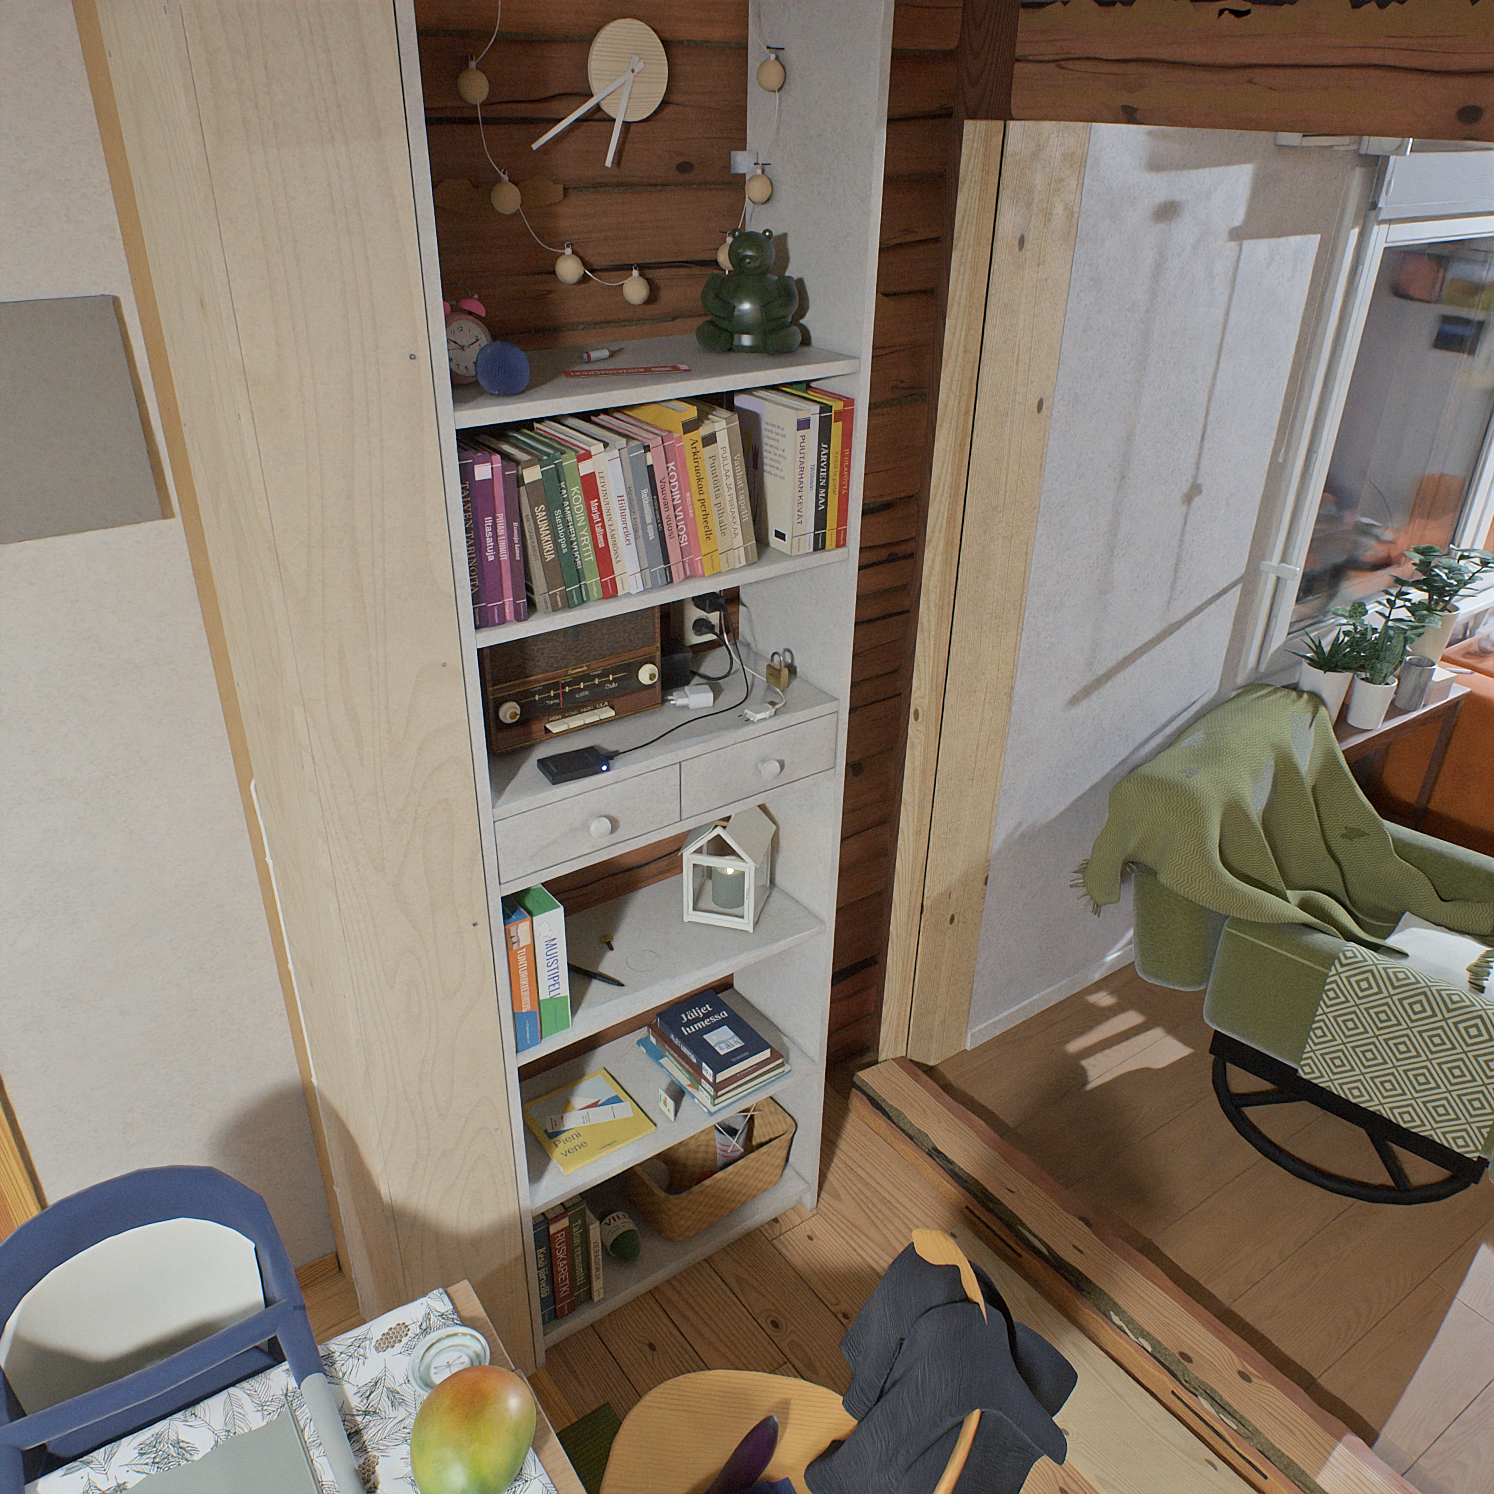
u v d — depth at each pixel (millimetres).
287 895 1861
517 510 1579
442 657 1589
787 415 1809
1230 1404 2178
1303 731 2907
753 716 1988
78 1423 1414
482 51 1618
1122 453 2520
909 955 2825
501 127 1667
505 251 1739
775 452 1857
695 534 1771
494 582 1608
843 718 2088
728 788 1998
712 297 1782
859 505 1910
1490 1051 2320
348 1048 1804
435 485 1488
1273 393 2746
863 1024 3058
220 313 1282
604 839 1885
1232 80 1692
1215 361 2577
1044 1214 2556
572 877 2291
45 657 1721
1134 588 2738
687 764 1923
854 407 1836
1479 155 2732
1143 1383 2328
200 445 1516
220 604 1677
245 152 1229
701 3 1758
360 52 1252
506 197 1662
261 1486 1375
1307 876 2913
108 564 1720
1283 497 2926
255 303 1290
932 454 2355
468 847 1736
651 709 2004
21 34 1432
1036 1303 2452
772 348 1782
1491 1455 2217
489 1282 2142
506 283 1759
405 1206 1949
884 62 1616
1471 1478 2180
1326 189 2560
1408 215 2655
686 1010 2488
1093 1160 2808
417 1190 1950
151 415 1675
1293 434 2856
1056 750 2818
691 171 1858
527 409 1523
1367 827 2937
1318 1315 2464
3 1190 1989
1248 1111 2951
